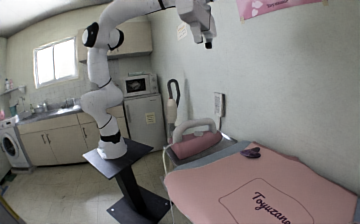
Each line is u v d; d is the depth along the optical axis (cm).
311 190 13.8
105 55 56.7
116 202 91.5
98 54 53.0
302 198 13.7
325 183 12.3
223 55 54.7
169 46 115.1
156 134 171.7
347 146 9.9
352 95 8.9
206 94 74.9
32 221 34.8
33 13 79.1
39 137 111.1
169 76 129.8
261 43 34.6
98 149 72.6
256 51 37.7
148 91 159.5
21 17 65.6
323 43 14.3
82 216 68.2
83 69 163.8
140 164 153.5
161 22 123.3
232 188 24.7
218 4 46.5
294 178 20.2
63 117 123.0
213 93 64.8
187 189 26.6
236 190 23.8
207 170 32.7
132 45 157.6
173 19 94.9
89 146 141.9
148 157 168.5
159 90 177.3
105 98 59.2
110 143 63.7
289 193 17.0
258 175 26.3
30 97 131.4
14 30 76.2
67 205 74.6
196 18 21.8
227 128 61.6
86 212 73.9
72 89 163.0
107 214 77.3
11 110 90.2
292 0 17.0
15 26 70.5
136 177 129.5
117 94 65.6
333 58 12.7
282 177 22.5
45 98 145.4
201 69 74.7
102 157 64.2
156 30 145.2
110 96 61.7
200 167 34.4
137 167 147.5
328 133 16.7
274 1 22.7
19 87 107.3
